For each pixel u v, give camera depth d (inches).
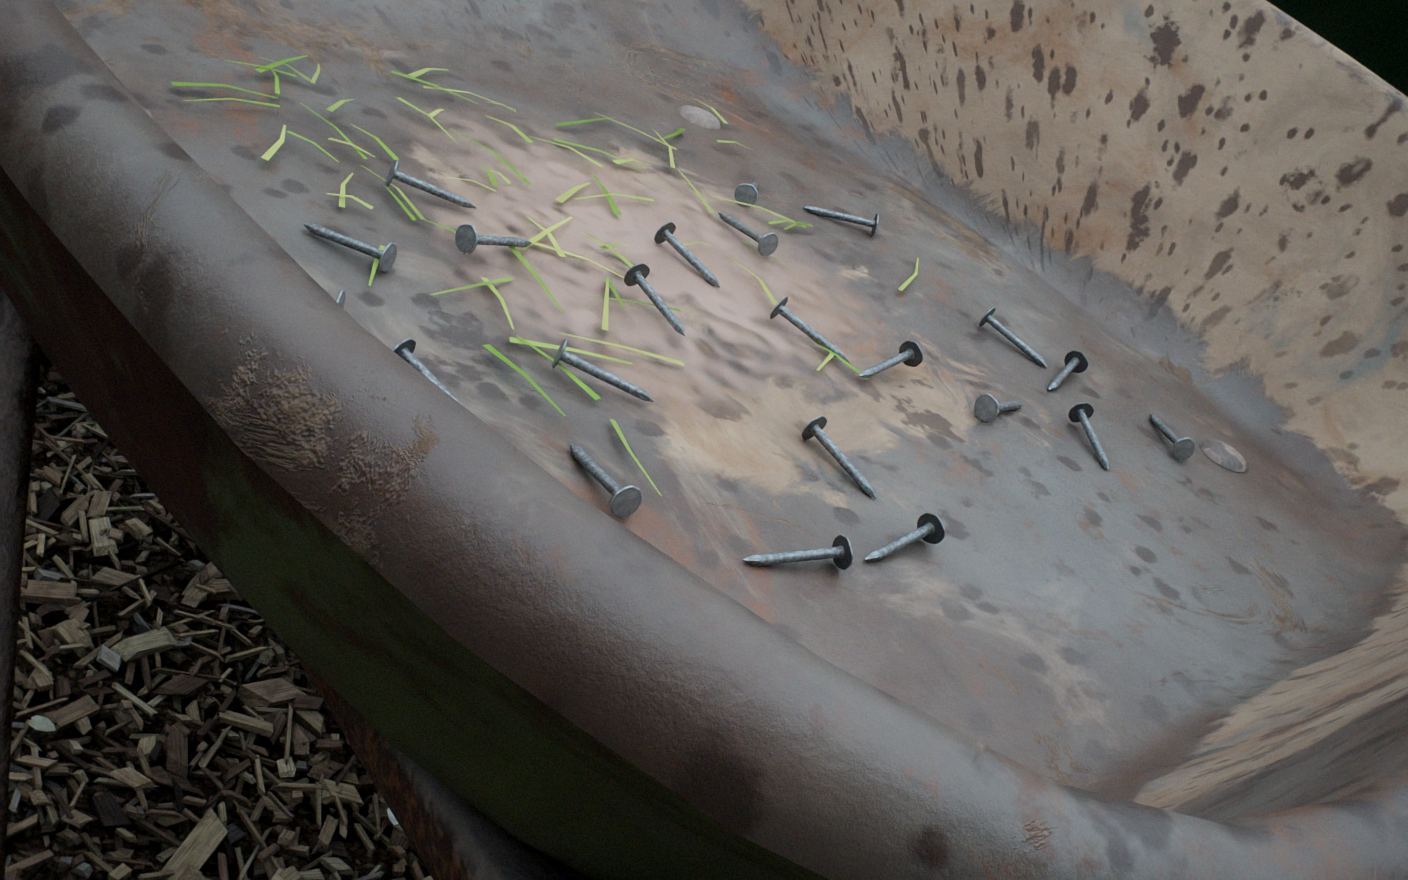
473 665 10.27
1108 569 20.98
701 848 10.34
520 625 6.94
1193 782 15.00
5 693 20.97
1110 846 7.03
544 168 25.04
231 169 21.15
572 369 20.03
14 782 26.97
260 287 7.87
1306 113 28.30
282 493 11.11
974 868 6.81
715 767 6.76
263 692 31.31
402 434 7.31
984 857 6.81
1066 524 21.62
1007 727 17.08
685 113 29.71
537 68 29.04
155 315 8.06
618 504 17.47
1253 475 25.68
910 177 31.09
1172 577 21.51
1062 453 23.46
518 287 21.37
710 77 32.37
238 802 29.24
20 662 29.94
